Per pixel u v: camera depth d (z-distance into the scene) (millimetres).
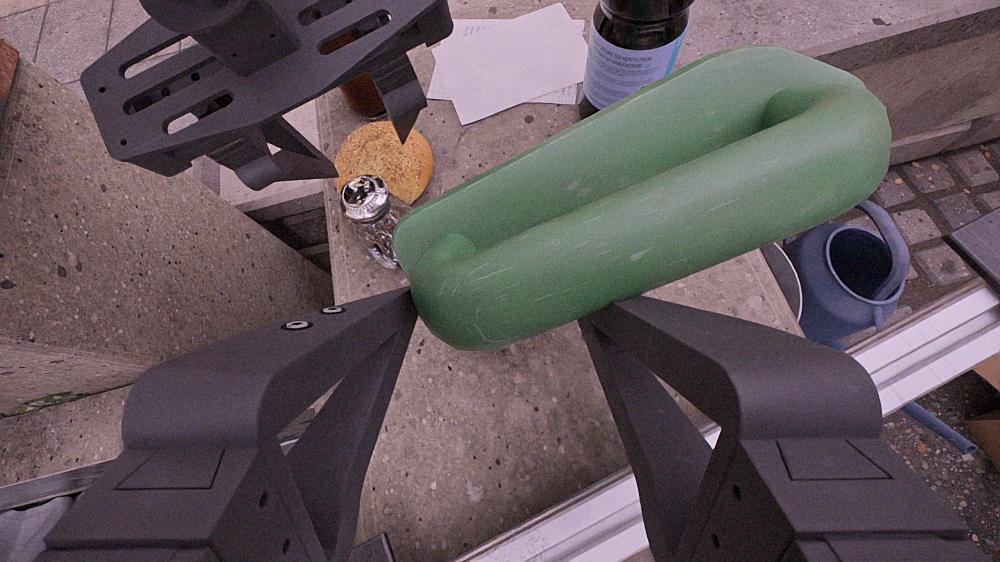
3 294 275
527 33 349
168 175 186
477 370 260
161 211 428
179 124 676
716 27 611
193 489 52
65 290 314
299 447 91
